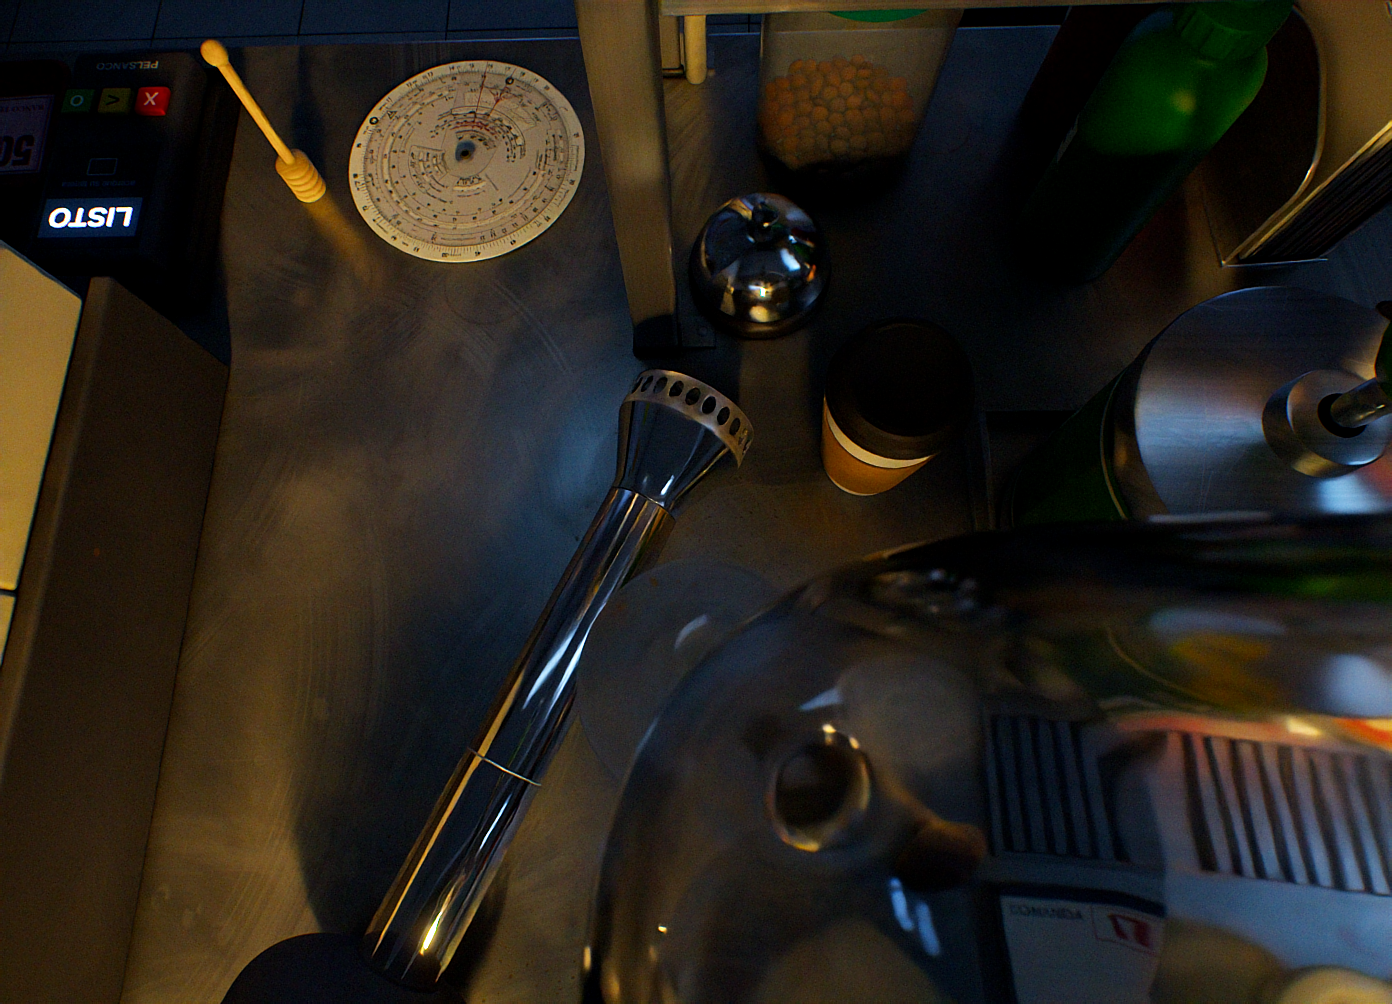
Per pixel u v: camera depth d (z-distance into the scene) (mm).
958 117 503
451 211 494
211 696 423
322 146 515
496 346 472
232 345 479
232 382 472
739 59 521
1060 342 459
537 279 483
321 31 1716
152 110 474
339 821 404
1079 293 467
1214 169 469
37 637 334
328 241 496
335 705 419
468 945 386
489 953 385
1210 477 275
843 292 473
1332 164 394
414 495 449
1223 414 281
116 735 378
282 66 534
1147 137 359
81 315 373
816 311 464
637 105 283
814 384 458
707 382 461
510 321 476
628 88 275
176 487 421
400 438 459
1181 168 374
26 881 328
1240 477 274
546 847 397
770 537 435
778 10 222
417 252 487
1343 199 417
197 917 394
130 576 388
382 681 422
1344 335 288
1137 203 397
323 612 433
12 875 321
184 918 394
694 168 500
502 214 492
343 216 501
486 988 381
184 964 389
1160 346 291
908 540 432
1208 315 293
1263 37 317
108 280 376
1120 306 464
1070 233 430
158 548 407
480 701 417
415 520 445
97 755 366
